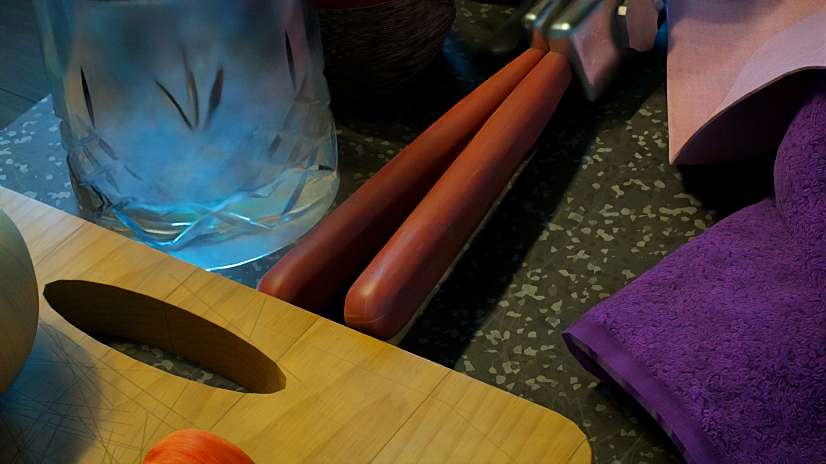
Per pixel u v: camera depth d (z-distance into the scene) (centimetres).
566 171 56.6
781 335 46.5
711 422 45.1
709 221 54.3
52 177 58.4
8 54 227.3
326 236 52.2
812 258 46.8
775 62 51.6
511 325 51.5
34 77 223.0
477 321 51.7
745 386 45.7
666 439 47.7
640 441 47.8
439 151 55.0
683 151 53.5
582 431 48.2
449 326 51.7
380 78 59.2
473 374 50.1
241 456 41.9
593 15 57.9
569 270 53.1
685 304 48.0
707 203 54.9
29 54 227.0
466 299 52.5
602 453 47.5
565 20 57.5
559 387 49.5
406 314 49.6
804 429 45.5
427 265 50.4
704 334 47.0
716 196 55.1
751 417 45.3
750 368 46.0
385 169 54.4
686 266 49.2
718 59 60.0
